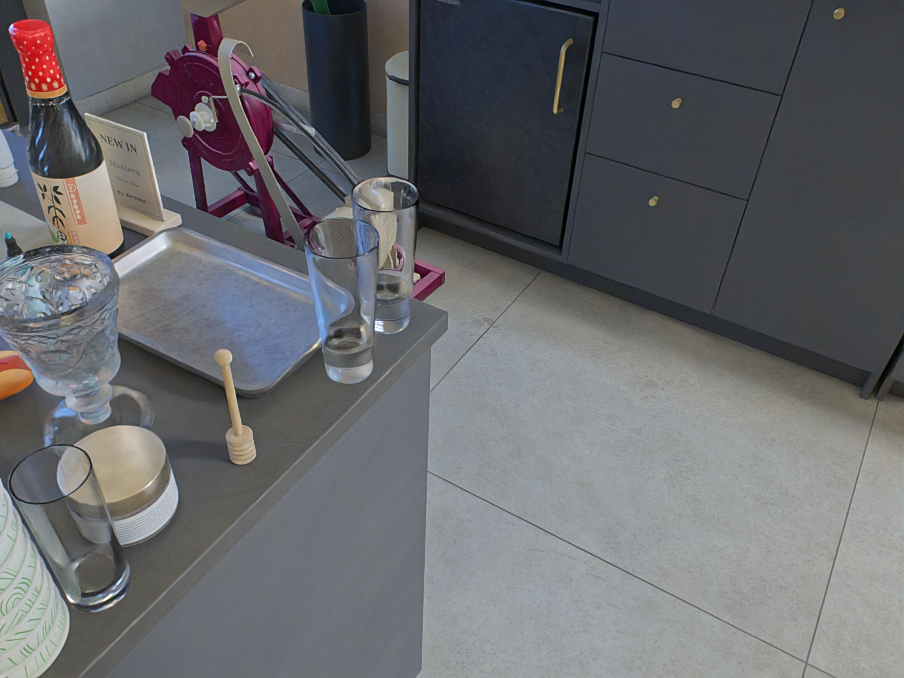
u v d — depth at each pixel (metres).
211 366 0.701
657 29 1.632
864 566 1.514
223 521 0.581
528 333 2.008
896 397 1.876
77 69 2.718
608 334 2.016
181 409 0.666
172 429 0.648
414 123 2.105
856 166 1.573
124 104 2.923
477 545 1.519
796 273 1.763
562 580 1.467
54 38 2.610
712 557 1.517
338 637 0.880
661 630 1.397
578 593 1.447
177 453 0.629
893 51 1.432
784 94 1.570
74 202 0.750
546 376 1.888
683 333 2.030
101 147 0.840
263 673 0.746
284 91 2.937
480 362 1.918
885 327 1.722
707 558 1.515
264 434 0.648
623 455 1.706
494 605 1.423
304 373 0.704
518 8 1.770
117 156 0.836
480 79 1.922
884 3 1.399
